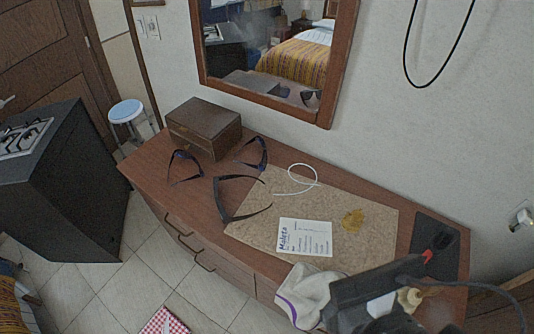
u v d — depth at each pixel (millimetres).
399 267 221
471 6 265
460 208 589
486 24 294
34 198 673
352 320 233
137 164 750
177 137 802
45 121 844
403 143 592
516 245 502
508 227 498
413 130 551
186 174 727
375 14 427
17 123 863
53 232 878
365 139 662
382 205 654
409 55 442
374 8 419
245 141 844
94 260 1188
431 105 480
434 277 484
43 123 835
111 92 1722
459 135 474
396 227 599
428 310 428
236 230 595
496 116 384
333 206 653
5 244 1149
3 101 876
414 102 504
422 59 429
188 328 1028
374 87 545
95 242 1013
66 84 1286
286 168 758
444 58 396
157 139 843
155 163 756
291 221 616
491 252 589
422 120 518
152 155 783
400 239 576
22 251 1154
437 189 607
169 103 1158
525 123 338
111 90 1723
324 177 734
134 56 1863
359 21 458
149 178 709
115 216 1320
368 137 651
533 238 443
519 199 433
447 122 477
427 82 454
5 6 651
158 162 760
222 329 1046
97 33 1380
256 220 618
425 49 411
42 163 715
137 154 784
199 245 822
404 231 593
